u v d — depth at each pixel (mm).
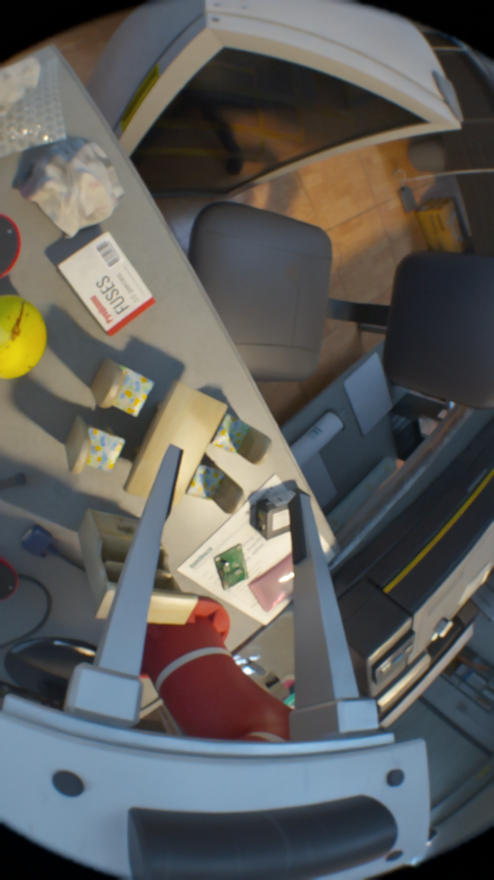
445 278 652
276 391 1432
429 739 3844
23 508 358
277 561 624
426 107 326
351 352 1580
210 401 375
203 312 396
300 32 196
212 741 65
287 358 856
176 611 331
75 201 247
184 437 373
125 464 411
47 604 407
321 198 1209
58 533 391
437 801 2829
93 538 353
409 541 733
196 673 435
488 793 2062
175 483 122
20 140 212
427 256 683
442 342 687
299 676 101
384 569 700
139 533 97
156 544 97
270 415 502
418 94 303
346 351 1561
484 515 709
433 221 1447
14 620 389
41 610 409
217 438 418
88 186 244
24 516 361
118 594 81
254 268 717
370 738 80
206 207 646
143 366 382
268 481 541
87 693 56
